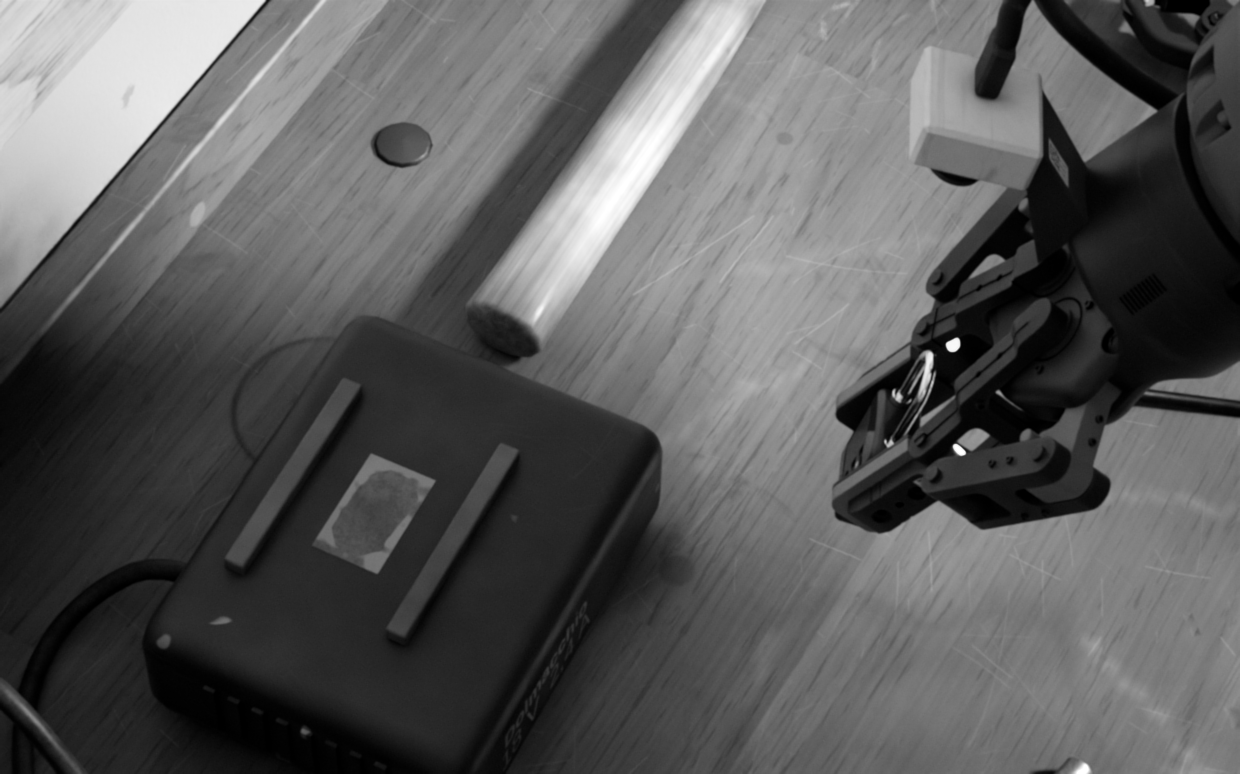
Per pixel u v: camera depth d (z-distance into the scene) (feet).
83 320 3.751
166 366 3.812
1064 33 3.185
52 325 3.687
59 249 3.743
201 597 3.435
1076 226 3.186
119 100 3.750
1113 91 4.082
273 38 3.934
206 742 3.523
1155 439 3.775
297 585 3.445
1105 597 3.649
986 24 4.144
